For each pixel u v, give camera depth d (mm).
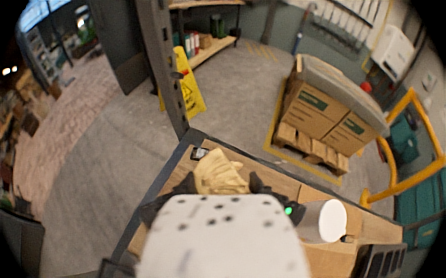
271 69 1783
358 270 126
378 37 721
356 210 239
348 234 206
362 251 163
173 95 242
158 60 176
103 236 622
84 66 2249
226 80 1539
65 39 2886
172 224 73
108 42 780
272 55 2101
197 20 1796
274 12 1733
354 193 860
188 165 311
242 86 1492
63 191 707
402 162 772
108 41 773
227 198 107
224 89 1444
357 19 803
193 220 77
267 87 1520
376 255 118
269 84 1559
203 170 183
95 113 1243
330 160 888
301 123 949
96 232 621
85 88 1576
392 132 884
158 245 55
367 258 119
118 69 1073
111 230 665
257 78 1608
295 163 1025
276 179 301
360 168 1000
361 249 169
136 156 995
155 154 1016
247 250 53
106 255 543
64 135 1048
